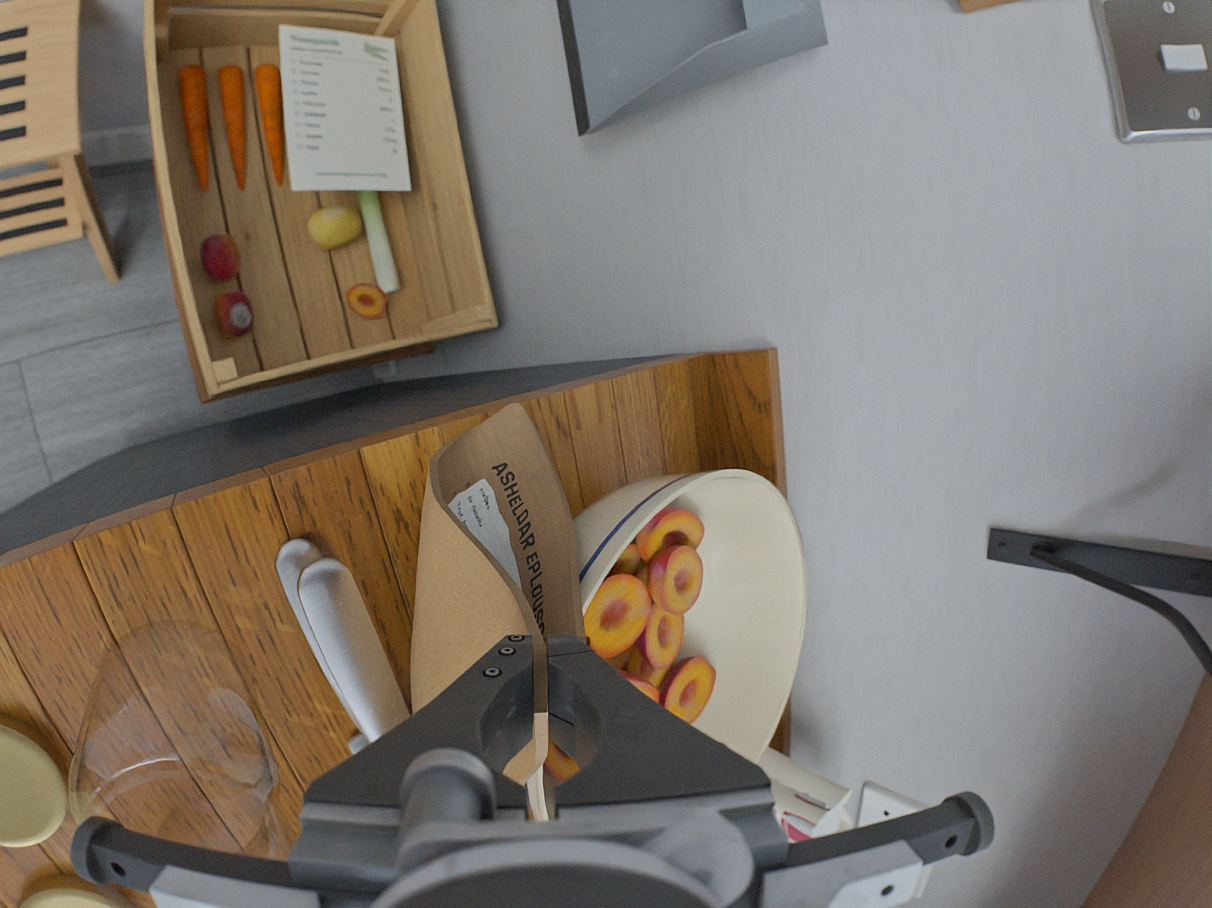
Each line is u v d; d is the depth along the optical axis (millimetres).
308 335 605
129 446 759
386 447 244
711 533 372
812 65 294
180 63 437
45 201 464
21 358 608
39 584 142
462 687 121
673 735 103
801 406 387
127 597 167
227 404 878
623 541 215
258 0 413
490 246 635
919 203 279
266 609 209
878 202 298
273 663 211
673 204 416
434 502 209
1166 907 133
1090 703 267
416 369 929
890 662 386
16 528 202
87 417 702
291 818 216
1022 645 301
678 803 82
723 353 405
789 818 360
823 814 350
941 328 294
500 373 603
